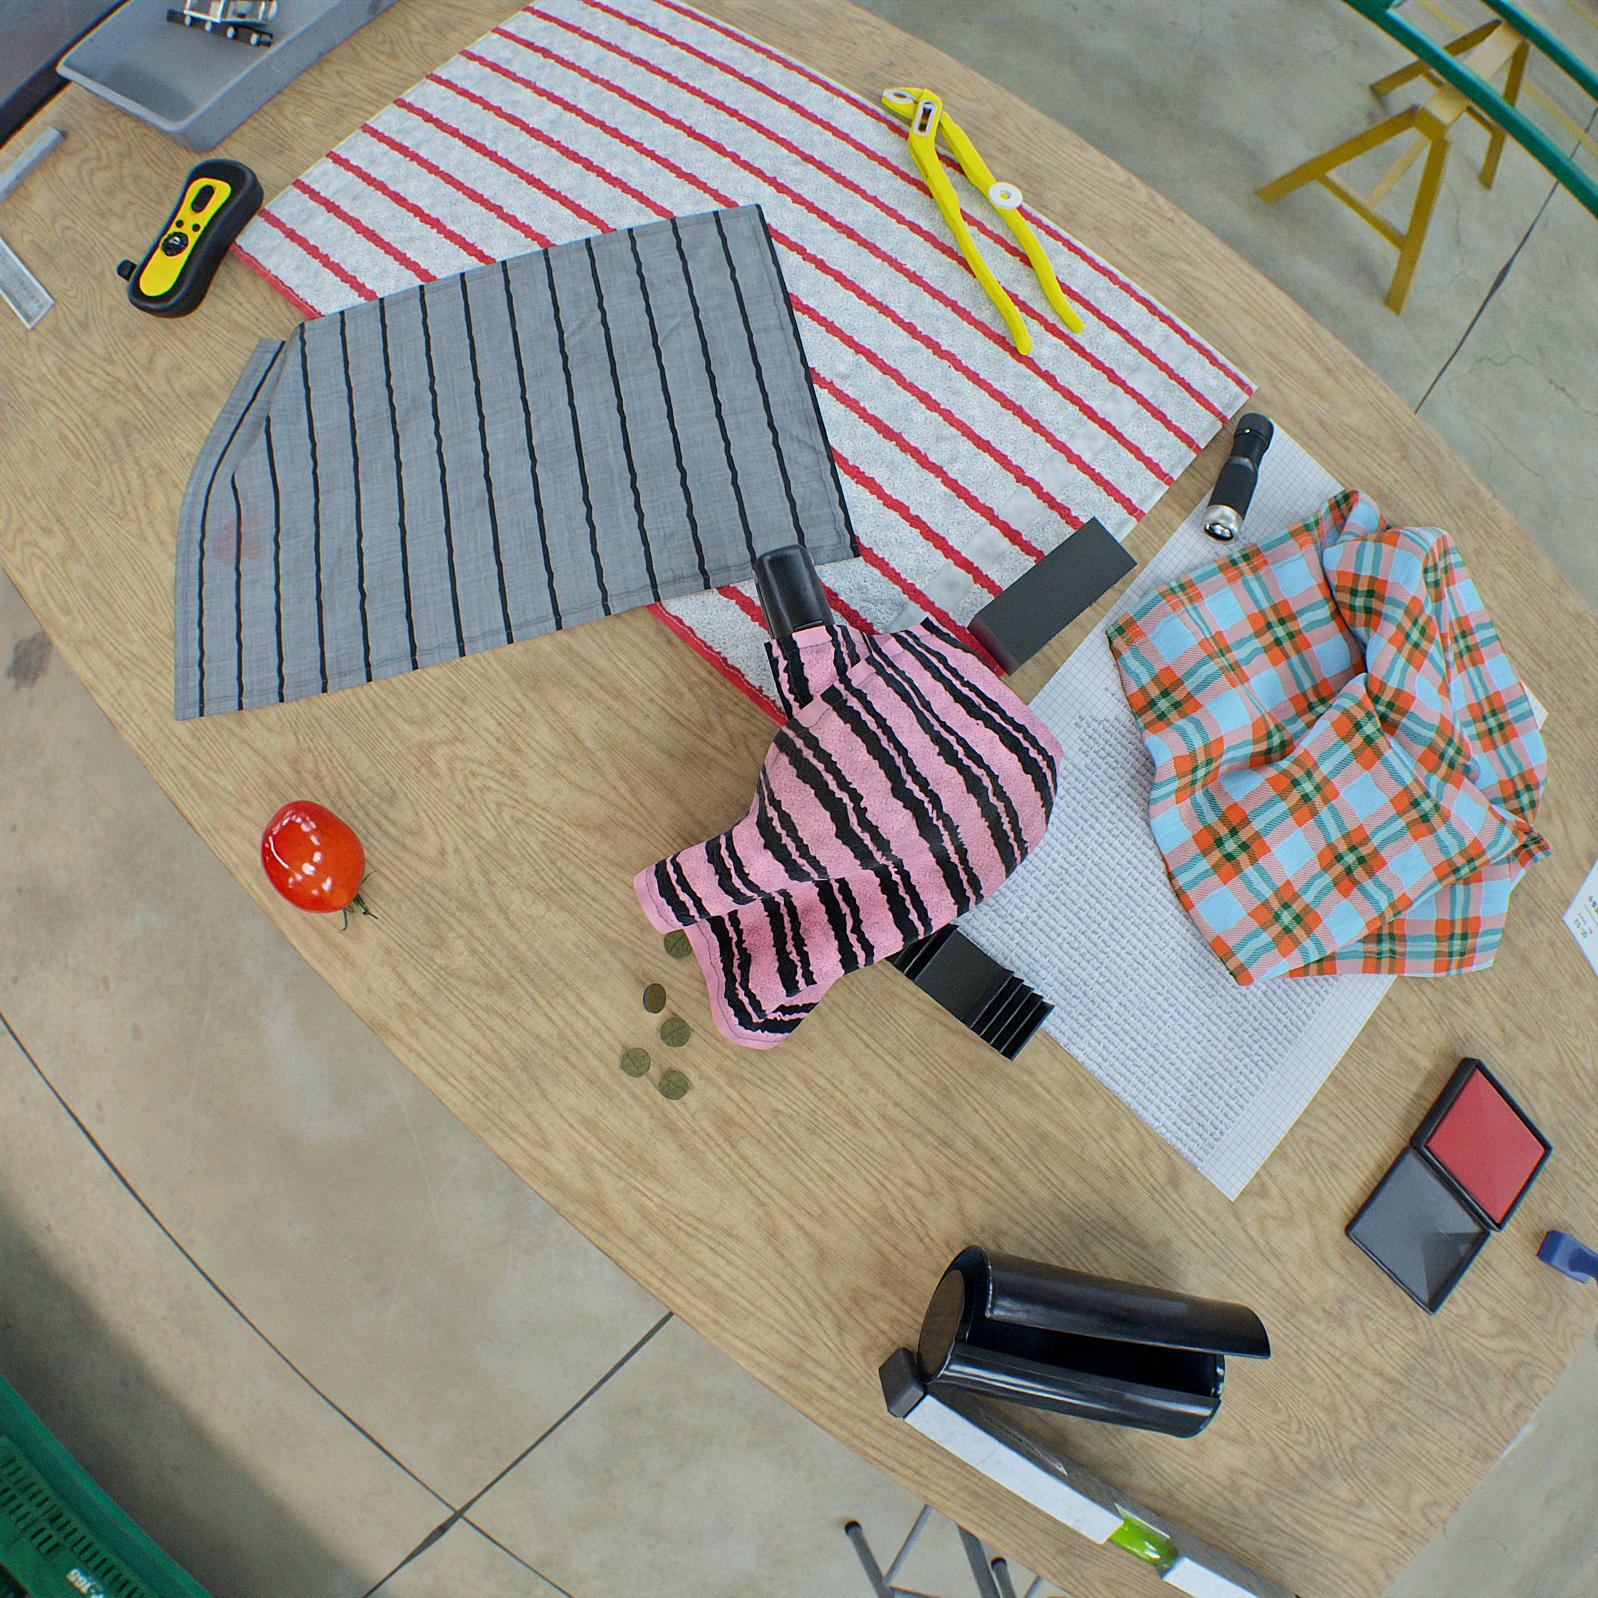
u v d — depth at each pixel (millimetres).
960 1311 434
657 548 526
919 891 476
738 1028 483
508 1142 493
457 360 537
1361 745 483
